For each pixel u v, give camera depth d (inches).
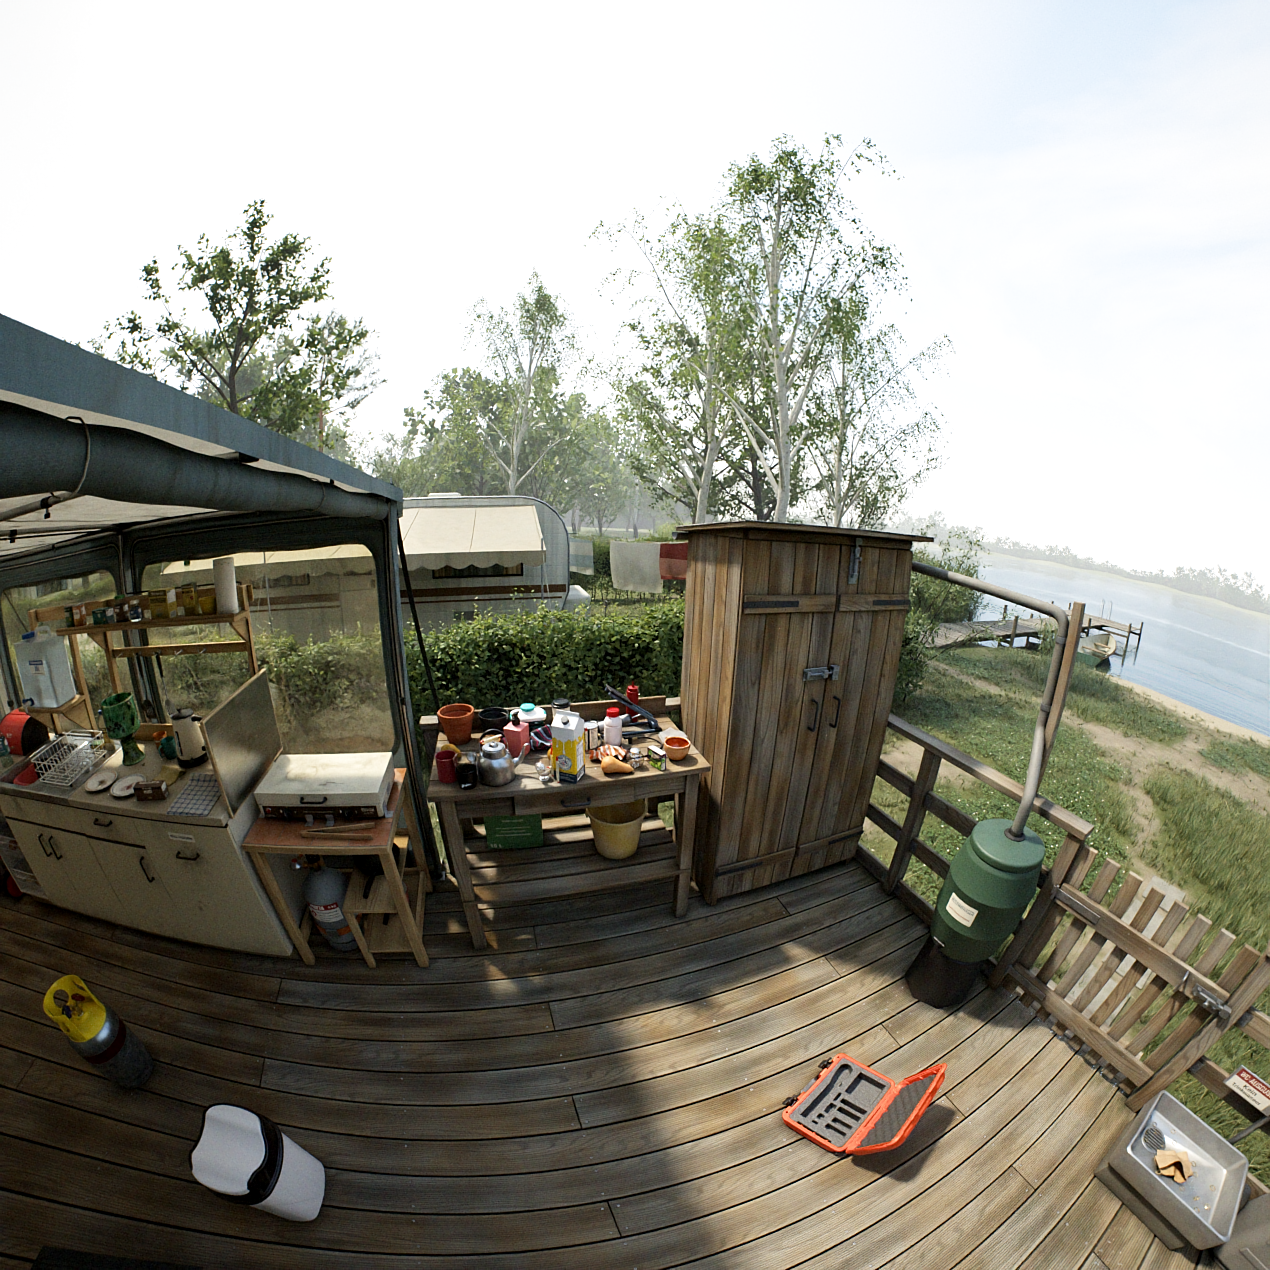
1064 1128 23.52
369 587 237.14
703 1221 25.29
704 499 601.85
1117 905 38.33
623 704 89.12
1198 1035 17.23
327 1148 25.02
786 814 82.57
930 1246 15.44
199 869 44.57
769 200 320.63
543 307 747.41
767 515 797.53
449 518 229.28
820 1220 23.35
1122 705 232.82
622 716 83.23
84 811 34.24
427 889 80.20
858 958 68.50
